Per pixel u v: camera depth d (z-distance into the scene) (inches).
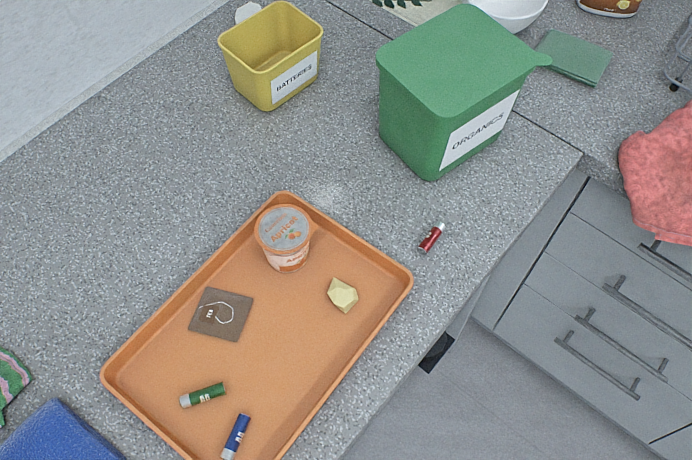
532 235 44.73
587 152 33.59
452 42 29.40
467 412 61.48
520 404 62.02
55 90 33.21
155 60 36.49
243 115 34.42
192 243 30.08
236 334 27.41
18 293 28.48
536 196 32.00
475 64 28.67
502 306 55.01
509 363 64.22
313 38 34.28
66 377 26.49
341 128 34.10
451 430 60.53
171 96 35.03
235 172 32.37
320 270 29.36
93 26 32.74
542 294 49.23
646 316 39.46
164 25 36.87
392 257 29.92
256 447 25.10
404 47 29.16
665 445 52.21
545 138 34.04
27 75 31.18
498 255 30.12
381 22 38.65
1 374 25.66
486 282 53.99
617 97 35.79
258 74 31.39
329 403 26.18
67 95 34.09
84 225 30.48
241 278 29.05
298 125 34.14
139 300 28.45
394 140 32.31
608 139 34.11
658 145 31.57
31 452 23.81
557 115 34.94
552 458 59.33
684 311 39.17
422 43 29.32
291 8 34.13
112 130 33.65
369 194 31.83
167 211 31.01
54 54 31.78
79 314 28.02
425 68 28.47
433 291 29.02
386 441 59.85
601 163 33.36
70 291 28.61
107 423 25.53
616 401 52.85
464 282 29.30
